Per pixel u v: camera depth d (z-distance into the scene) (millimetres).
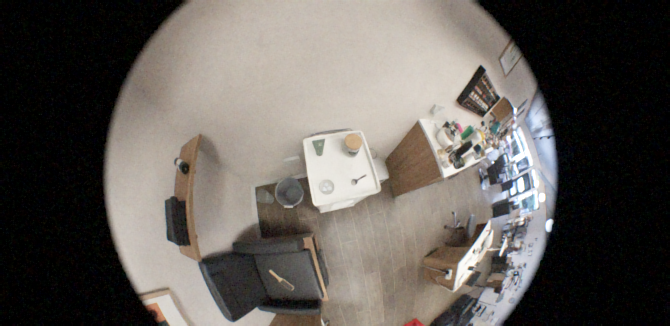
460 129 913
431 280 1000
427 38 197
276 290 749
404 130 1046
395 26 197
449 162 680
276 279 789
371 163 785
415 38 228
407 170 1232
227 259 559
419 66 395
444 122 913
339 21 210
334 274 1293
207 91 298
